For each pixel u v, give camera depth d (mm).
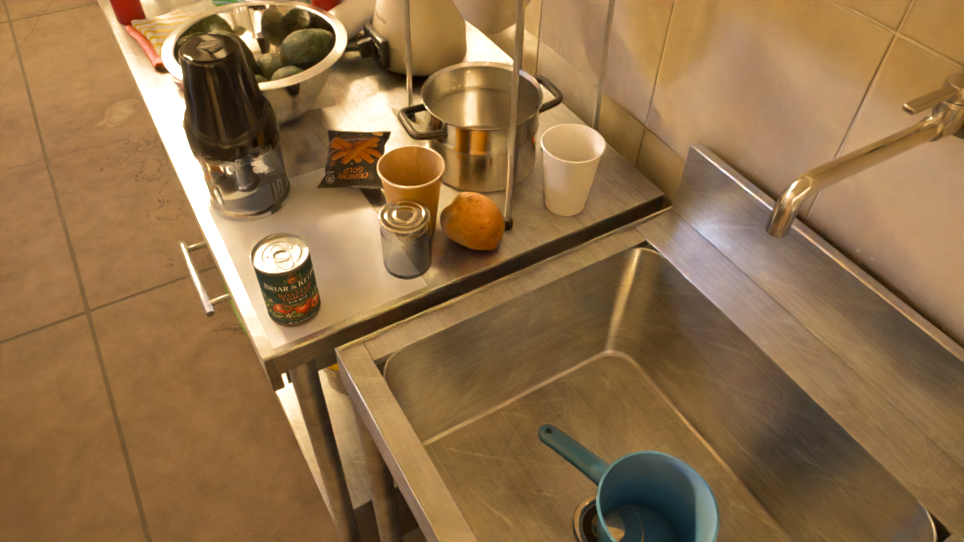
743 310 917
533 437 1043
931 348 750
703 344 972
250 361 1797
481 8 885
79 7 3030
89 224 2119
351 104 1208
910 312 765
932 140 641
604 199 1059
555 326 1020
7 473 1569
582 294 1003
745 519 967
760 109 881
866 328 815
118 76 2672
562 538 941
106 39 2853
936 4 656
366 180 1033
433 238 989
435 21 1202
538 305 960
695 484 890
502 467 1008
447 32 1224
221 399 1718
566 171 958
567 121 1195
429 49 1222
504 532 944
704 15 905
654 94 1045
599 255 977
